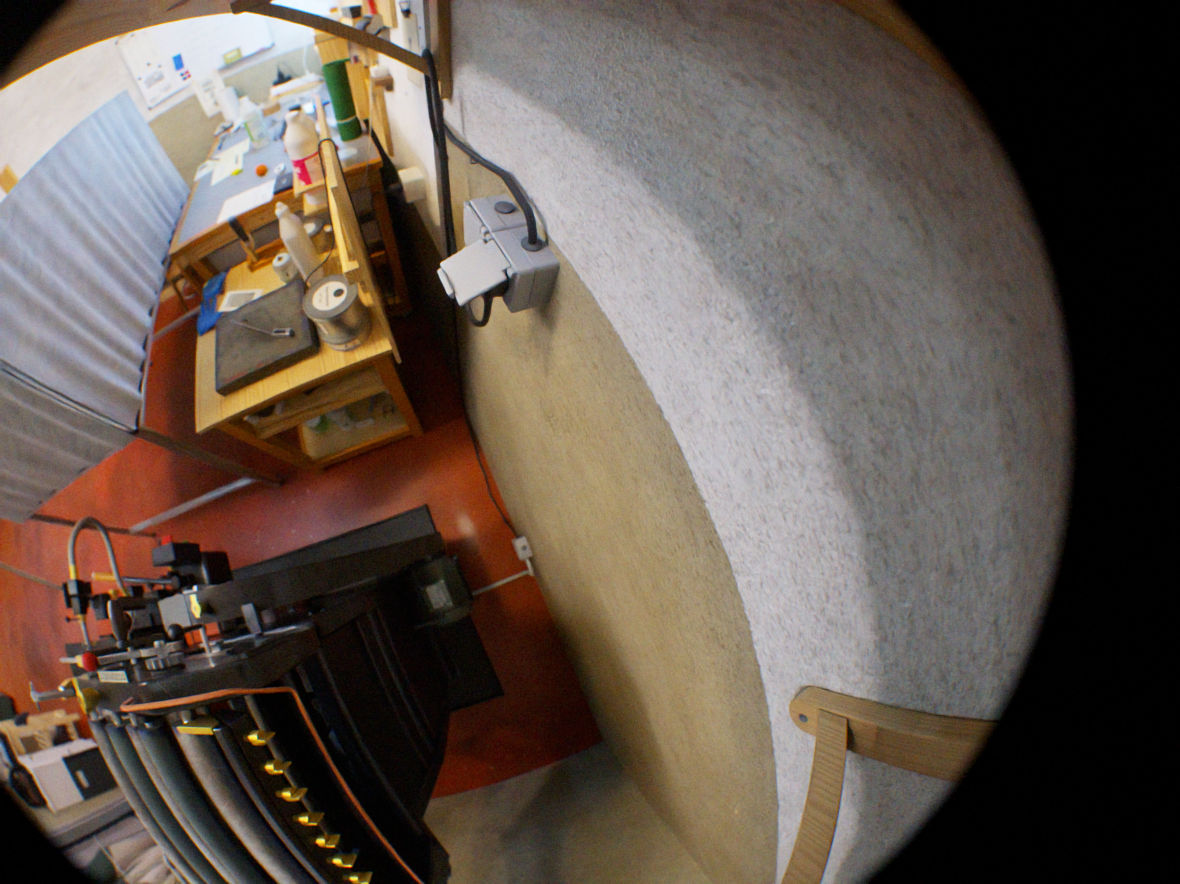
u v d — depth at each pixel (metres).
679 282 0.184
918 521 0.062
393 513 1.467
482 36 0.207
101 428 0.503
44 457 0.424
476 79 0.270
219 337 0.774
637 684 0.497
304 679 0.874
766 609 0.175
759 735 0.172
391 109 0.636
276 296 0.815
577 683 1.227
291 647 0.332
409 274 1.904
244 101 0.720
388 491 1.498
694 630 0.281
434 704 0.801
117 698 0.147
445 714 0.813
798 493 0.139
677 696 0.343
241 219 0.790
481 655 1.270
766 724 0.164
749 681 0.194
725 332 0.164
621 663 0.561
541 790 0.912
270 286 0.885
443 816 0.859
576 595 0.757
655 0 0.066
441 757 0.601
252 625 0.474
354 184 0.902
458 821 0.812
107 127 0.355
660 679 0.390
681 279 0.181
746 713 0.195
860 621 0.092
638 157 0.160
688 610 0.287
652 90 0.117
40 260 0.267
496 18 0.172
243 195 0.809
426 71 0.297
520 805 0.847
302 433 1.445
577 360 0.369
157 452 1.511
